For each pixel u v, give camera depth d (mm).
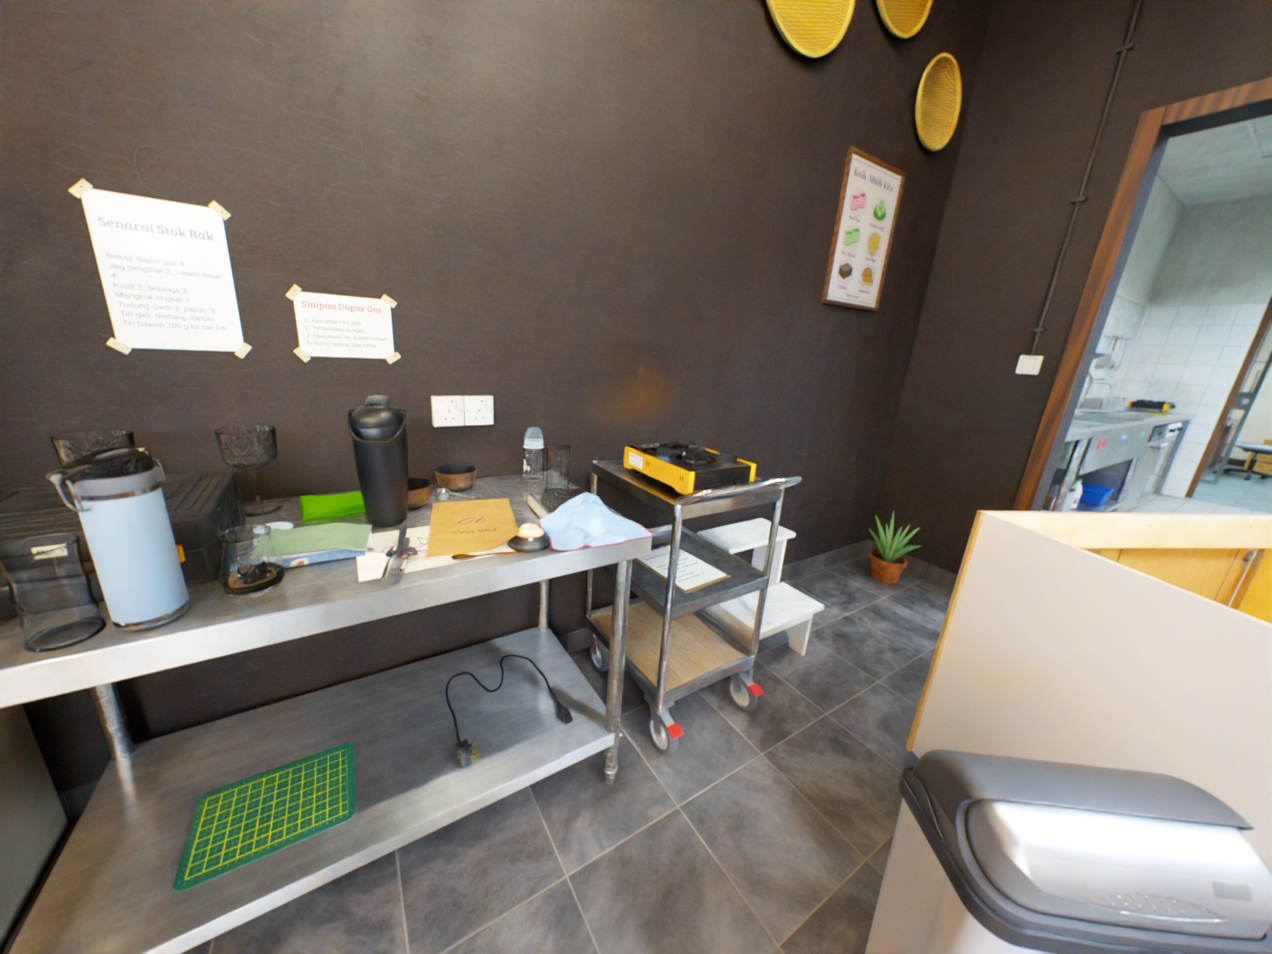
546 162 1280
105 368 936
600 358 1539
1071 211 1980
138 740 1138
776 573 1964
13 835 939
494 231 1257
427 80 1089
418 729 1195
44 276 861
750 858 1117
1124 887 544
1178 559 1274
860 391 2420
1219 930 539
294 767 1069
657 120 1419
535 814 1191
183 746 1107
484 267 1268
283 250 1033
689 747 1420
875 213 2086
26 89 795
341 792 1017
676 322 1665
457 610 1510
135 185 891
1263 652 677
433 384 1280
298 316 1079
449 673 1400
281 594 736
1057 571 960
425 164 1132
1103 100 1868
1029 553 1019
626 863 1090
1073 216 1961
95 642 602
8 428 888
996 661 1089
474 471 1278
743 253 1744
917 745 1321
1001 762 655
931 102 2085
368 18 1004
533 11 1165
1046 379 2105
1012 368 2207
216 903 811
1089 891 545
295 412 1128
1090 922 549
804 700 1644
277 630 694
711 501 1220
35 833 997
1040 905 553
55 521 674
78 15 802
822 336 2129
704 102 1488
